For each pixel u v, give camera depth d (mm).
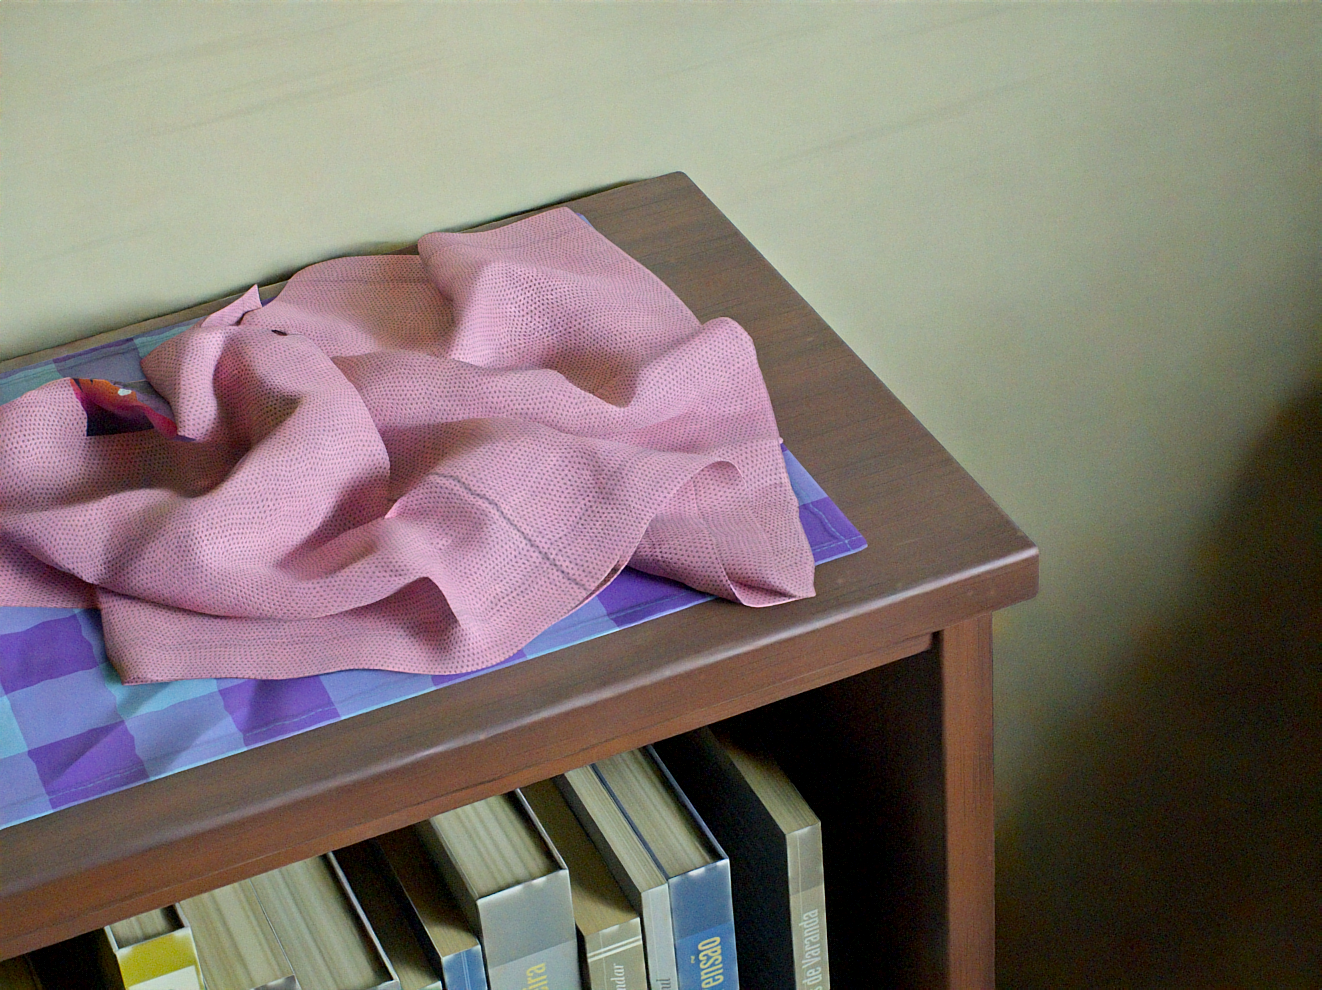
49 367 1176
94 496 1094
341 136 1216
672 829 1149
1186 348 1470
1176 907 1701
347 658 1002
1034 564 1036
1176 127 1392
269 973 1066
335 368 1086
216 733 982
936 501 1059
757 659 1006
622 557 1023
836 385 1124
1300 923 1757
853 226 1346
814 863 1147
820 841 1142
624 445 1049
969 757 1095
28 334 1205
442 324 1174
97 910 949
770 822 1146
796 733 1245
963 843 1119
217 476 1093
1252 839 1696
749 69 1279
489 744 978
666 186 1257
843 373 1130
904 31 1301
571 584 1021
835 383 1125
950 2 1302
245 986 1061
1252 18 1376
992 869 1134
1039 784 1597
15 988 1085
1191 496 1527
